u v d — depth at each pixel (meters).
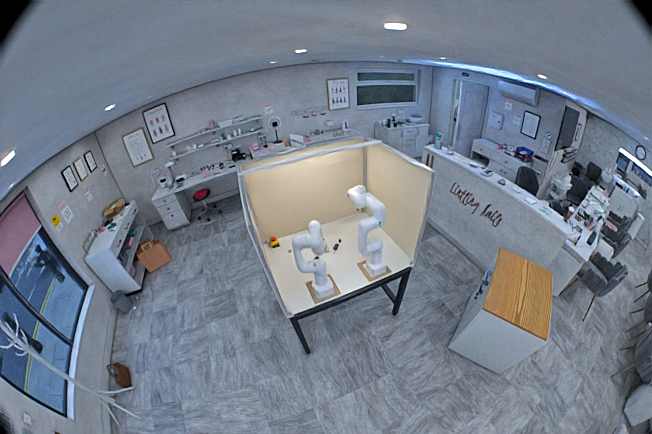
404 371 1.762
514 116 3.064
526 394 1.289
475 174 2.198
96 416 0.963
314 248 1.401
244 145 3.903
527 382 1.376
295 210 1.914
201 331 2.159
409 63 4.042
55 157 1.382
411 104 4.824
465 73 3.590
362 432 1.383
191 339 2.075
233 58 0.954
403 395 1.592
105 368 1.533
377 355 1.914
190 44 0.397
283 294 1.556
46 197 1.239
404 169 1.439
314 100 3.909
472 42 0.566
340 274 1.663
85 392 1.022
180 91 2.804
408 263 1.689
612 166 2.635
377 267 1.573
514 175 3.219
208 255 3.094
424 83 4.487
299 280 1.645
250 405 1.581
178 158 3.463
